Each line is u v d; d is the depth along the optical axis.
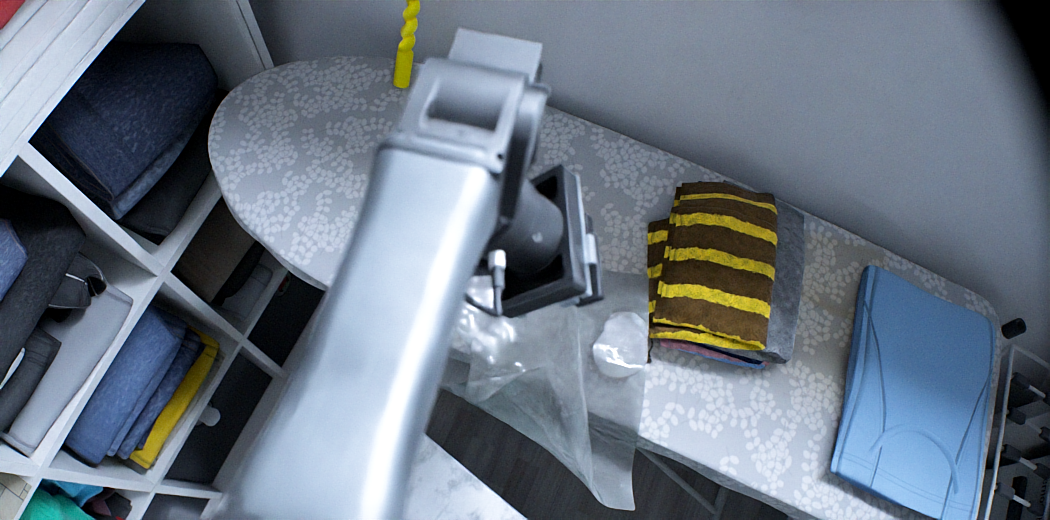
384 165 0.242
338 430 0.194
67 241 0.694
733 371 0.621
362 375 0.203
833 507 0.569
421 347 0.210
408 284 0.220
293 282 1.385
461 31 0.347
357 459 0.189
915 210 0.625
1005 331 0.630
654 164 0.709
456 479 0.615
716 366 0.623
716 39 0.573
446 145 0.245
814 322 0.636
